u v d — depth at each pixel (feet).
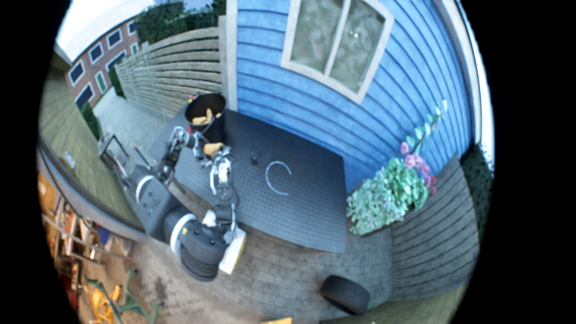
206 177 2.345
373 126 2.539
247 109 3.852
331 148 3.720
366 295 1.436
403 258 2.221
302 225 2.088
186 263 0.549
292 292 3.028
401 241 2.876
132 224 2.285
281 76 2.810
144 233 2.909
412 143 1.661
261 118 3.952
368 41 1.489
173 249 0.573
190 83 3.742
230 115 3.440
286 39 2.133
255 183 2.465
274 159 2.815
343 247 1.847
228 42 2.483
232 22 2.094
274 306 2.706
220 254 0.662
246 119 3.421
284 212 2.198
